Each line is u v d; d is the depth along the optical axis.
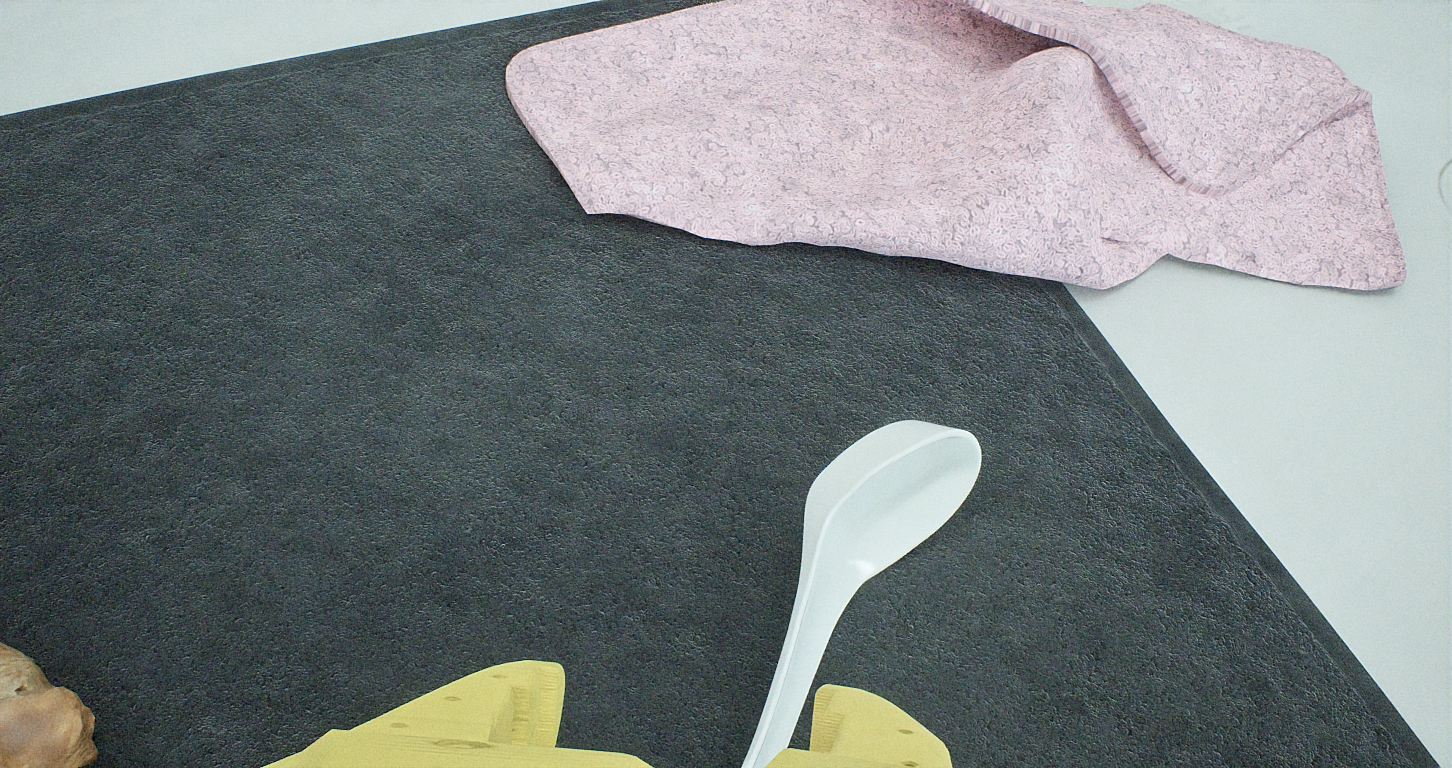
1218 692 0.443
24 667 0.368
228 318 0.475
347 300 0.487
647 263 0.516
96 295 0.473
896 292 0.524
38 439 0.438
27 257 0.478
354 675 0.406
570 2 0.603
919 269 0.533
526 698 0.155
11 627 0.401
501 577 0.432
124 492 0.431
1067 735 0.427
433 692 0.150
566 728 0.406
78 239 0.486
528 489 0.452
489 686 0.153
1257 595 0.467
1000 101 0.548
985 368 0.508
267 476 0.441
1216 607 0.462
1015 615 0.449
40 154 0.506
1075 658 0.443
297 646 0.409
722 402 0.483
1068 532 0.471
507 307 0.495
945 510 0.451
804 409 0.486
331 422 0.456
